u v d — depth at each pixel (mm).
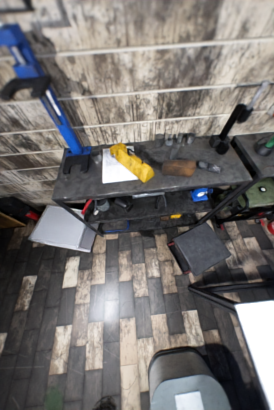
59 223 1218
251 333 498
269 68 607
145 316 1122
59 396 927
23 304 1185
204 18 465
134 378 957
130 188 683
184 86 636
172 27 475
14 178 1077
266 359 465
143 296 1189
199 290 958
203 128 846
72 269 1311
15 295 1220
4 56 496
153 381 809
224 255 940
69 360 1010
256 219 1457
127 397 916
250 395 906
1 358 1025
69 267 1320
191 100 694
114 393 926
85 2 415
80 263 1335
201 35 499
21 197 1327
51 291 1227
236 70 602
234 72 607
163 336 1060
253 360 499
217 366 974
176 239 1003
